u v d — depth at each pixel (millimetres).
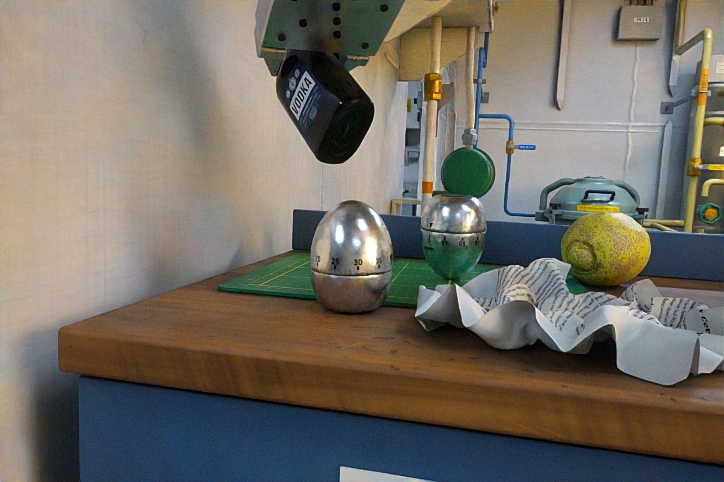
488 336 324
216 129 611
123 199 468
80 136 416
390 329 370
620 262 523
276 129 771
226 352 318
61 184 401
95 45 425
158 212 518
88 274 434
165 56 512
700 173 2542
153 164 505
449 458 305
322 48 465
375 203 1414
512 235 663
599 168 3166
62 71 395
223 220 641
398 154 1676
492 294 431
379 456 314
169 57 518
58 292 406
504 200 2975
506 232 664
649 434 271
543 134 3216
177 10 525
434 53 1439
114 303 466
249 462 333
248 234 708
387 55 1416
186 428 340
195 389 325
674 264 627
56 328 406
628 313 337
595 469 288
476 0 1291
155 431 345
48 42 381
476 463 302
